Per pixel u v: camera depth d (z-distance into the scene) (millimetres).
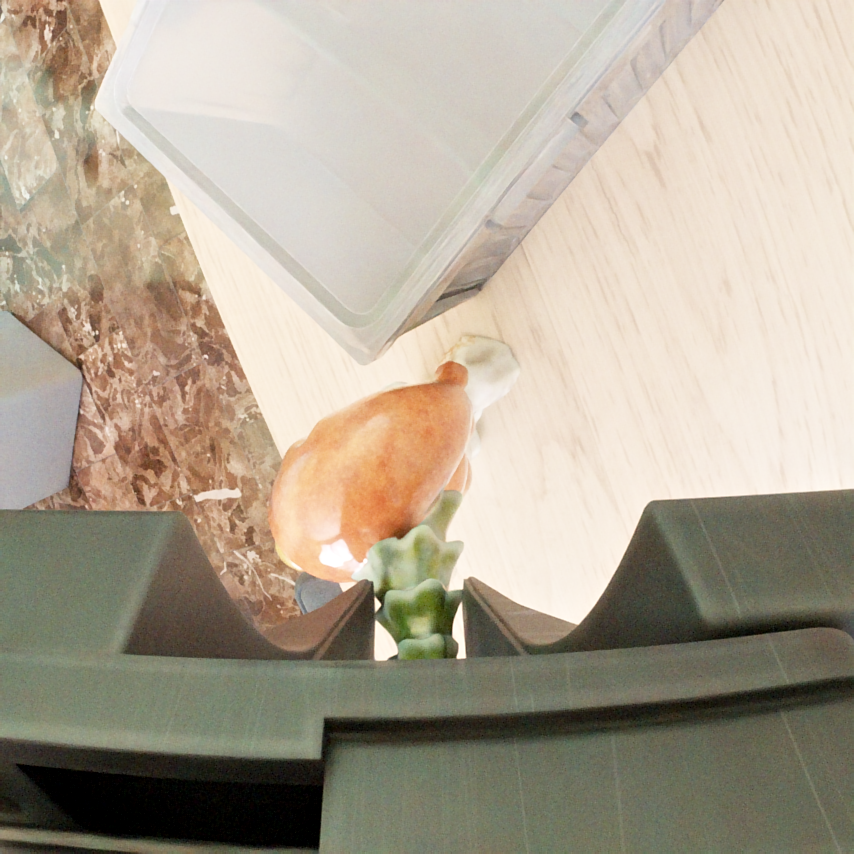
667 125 189
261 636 56
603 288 214
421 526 147
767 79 172
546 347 229
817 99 168
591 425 231
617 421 226
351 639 106
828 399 194
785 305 191
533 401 237
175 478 1406
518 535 257
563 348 226
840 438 196
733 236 192
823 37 162
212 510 1387
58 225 1330
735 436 211
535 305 226
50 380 1339
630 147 196
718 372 207
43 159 1292
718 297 200
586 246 212
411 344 250
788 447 204
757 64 172
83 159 1243
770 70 171
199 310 1231
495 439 248
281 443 291
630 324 214
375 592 150
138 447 1428
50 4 1158
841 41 160
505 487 253
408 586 144
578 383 228
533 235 218
